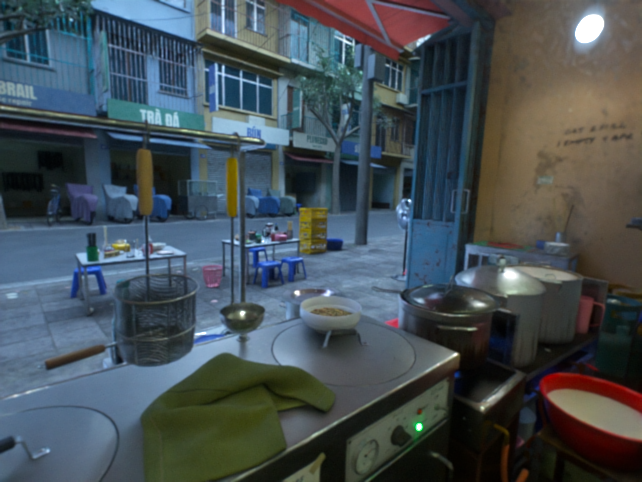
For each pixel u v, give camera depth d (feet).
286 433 1.779
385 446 2.232
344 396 2.113
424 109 9.742
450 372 2.659
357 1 8.816
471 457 2.906
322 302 3.405
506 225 8.913
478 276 4.154
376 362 2.540
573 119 7.694
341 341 2.878
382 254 20.010
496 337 3.746
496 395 3.002
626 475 2.843
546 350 4.551
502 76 8.676
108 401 1.999
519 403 3.371
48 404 1.956
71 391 2.084
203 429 1.694
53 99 28.883
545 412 5.129
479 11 7.988
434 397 2.572
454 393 3.011
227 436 1.678
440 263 9.541
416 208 10.207
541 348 4.606
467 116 8.478
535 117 8.228
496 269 4.208
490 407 2.860
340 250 20.988
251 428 1.758
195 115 37.323
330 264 16.934
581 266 7.821
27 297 10.862
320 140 50.532
